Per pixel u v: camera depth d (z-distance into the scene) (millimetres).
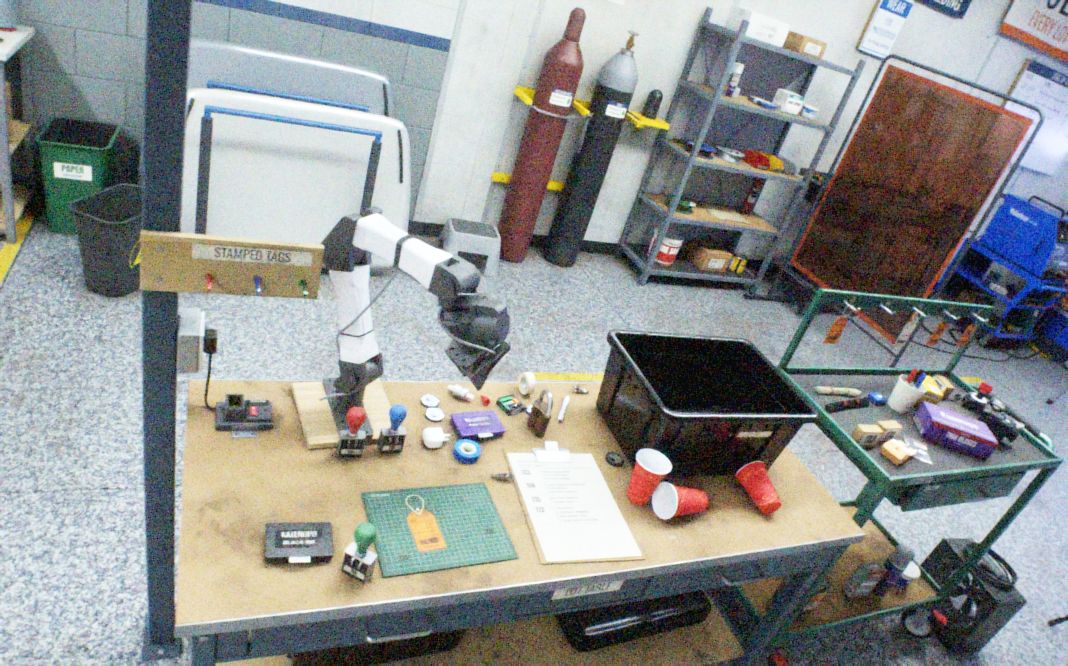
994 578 2342
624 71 3796
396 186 3381
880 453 1805
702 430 1534
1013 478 1971
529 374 1734
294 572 1129
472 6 3566
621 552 1367
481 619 1295
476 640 1711
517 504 1410
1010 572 2408
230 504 1208
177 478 2154
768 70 4411
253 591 1077
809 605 2093
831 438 2020
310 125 2961
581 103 4044
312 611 1079
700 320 4289
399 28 3504
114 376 2456
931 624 2381
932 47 4768
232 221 3156
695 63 4203
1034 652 2534
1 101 2649
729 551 1462
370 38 3482
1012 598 2310
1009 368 5167
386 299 3454
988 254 5344
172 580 1583
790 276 4896
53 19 2951
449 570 1222
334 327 3118
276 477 1292
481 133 3983
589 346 3619
